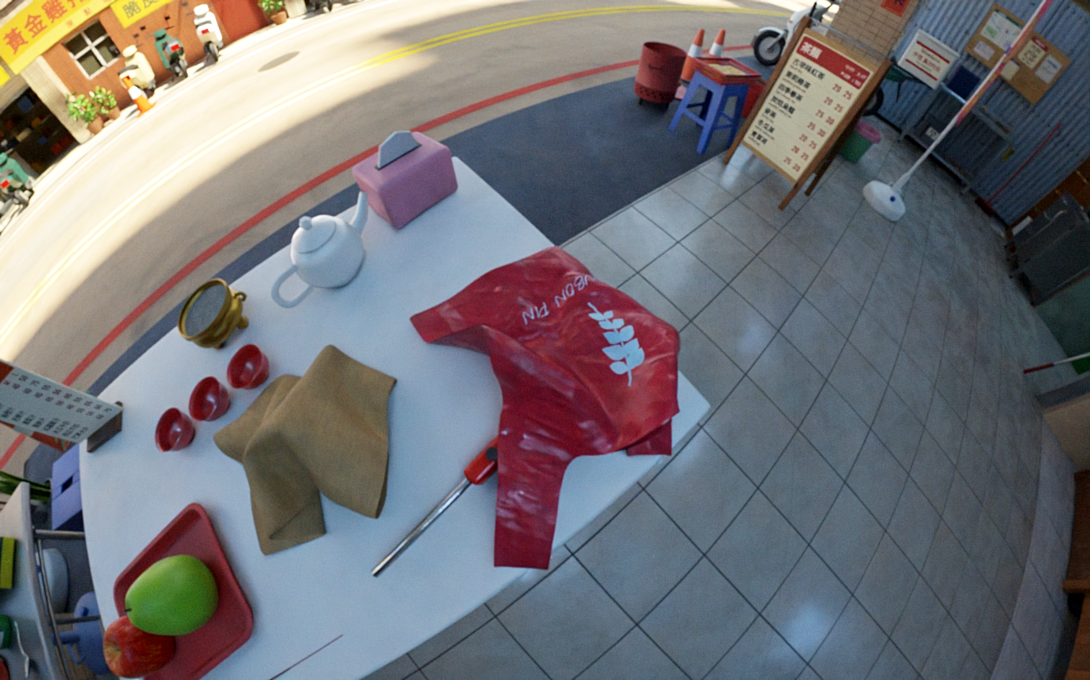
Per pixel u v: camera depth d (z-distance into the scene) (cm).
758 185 167.9
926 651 59.6
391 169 41.1
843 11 122.5
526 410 31.5
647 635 76.2
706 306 127.4
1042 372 113.5
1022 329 130.5
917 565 76.4
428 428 34.0
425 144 43.8
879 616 70.3
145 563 22.5
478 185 51.6
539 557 27.2
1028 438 93.7
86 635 42.1
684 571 84.5
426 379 36.5
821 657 67.1
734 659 70.6
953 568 72.7
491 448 29.9
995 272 156.5
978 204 202.7
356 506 26.8
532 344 38.3
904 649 62.3
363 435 29.6
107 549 22.5
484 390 36.1
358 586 26.2
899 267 145.9
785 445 101.6
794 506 91.8
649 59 172.5
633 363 35.3
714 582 82.5
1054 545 62.6
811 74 111.6
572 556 87.4
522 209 149.4
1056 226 110.3
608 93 212.4
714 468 98.9
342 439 27.7
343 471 26.4
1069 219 96.6
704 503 93.9
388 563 25.7
